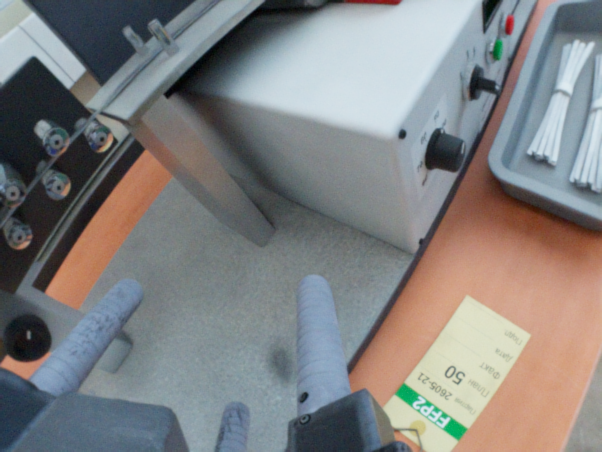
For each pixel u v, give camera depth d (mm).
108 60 201
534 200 245
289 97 194
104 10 182
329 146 195
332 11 234
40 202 186
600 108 250
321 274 280
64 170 193
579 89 285
